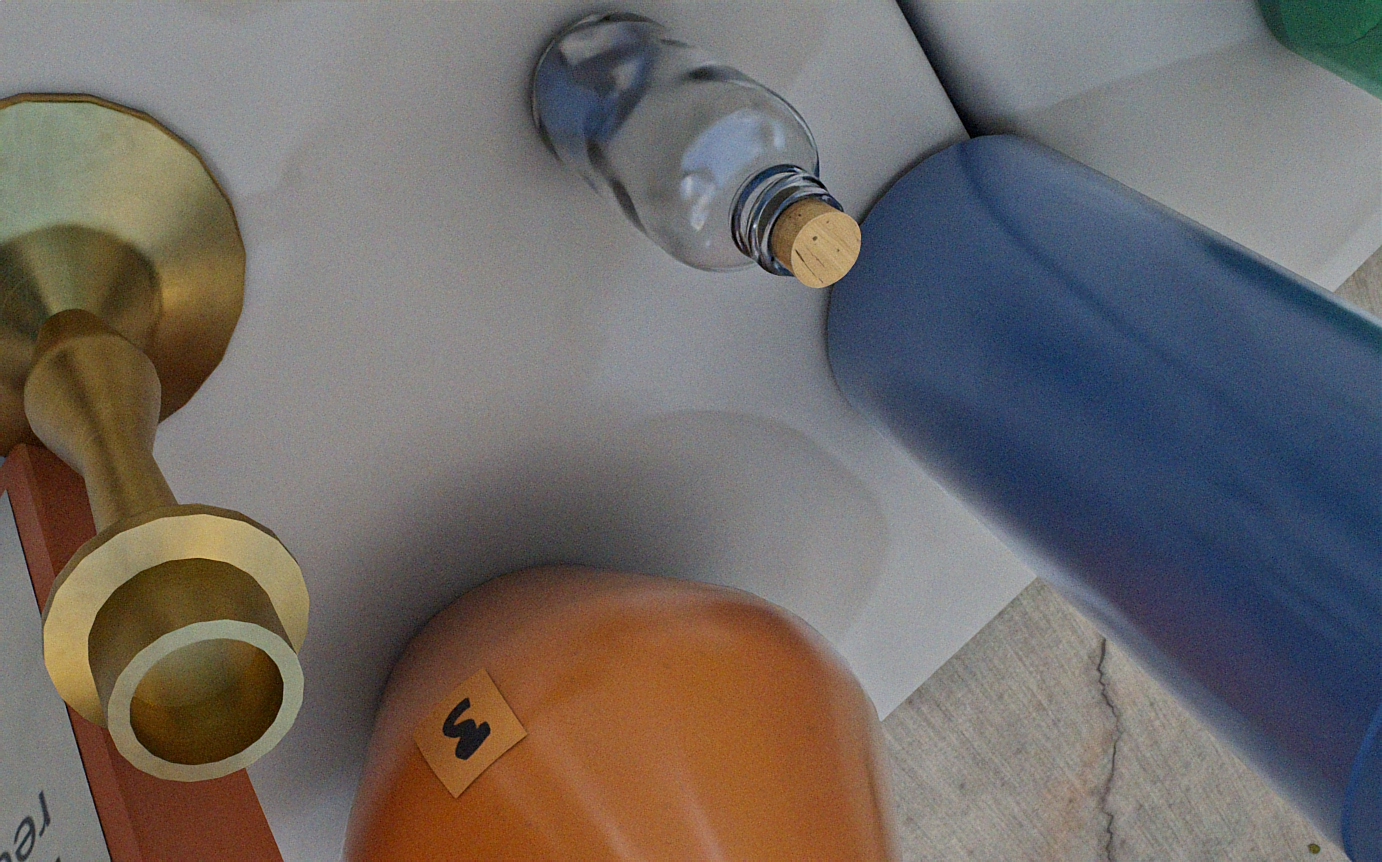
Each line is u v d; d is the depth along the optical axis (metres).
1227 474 0.315
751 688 0.355
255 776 0.420
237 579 0.224
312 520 0.390
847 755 0.363
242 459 0.373
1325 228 0.523
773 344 0.433
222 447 0.369
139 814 0.249
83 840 0.256
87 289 0.308
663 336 0.414
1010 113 0.434
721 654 0.356
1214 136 0.476
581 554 0.437
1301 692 0.295
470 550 0.418
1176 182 0.477
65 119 0.310
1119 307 0.353
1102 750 1.991
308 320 0.364
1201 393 0.327
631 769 0.336
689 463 0.439
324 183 0.349
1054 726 1.912
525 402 0.403
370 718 0.429
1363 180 0.521
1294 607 0.296
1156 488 0.328
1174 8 0.443
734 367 0.430
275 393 0.369
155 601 0.215
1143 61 0.447
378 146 0.351
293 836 0.437
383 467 0.393
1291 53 0.475
